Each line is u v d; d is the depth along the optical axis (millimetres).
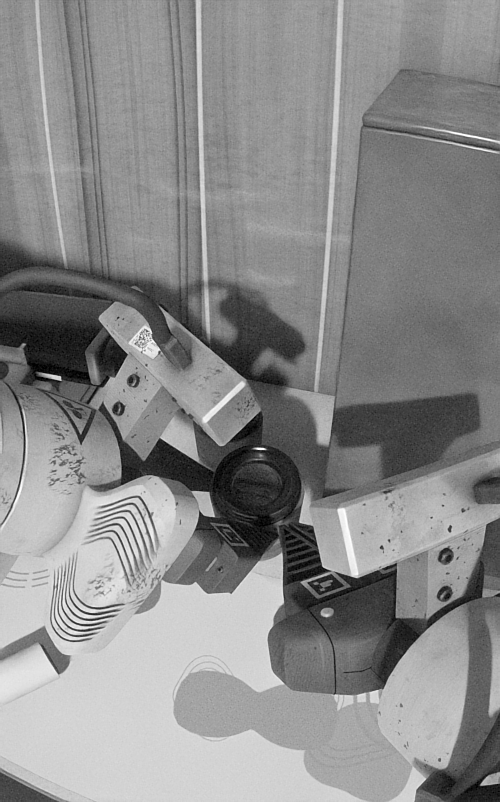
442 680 168
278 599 459
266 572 481
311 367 653
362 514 178
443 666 172
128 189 582
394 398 355
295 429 623
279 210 551
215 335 665
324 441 608
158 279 641
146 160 556
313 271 581
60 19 479
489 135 246
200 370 245
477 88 369
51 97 536
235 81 483
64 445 220
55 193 609
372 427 375
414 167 268
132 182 576
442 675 169
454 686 163
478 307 301
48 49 502
